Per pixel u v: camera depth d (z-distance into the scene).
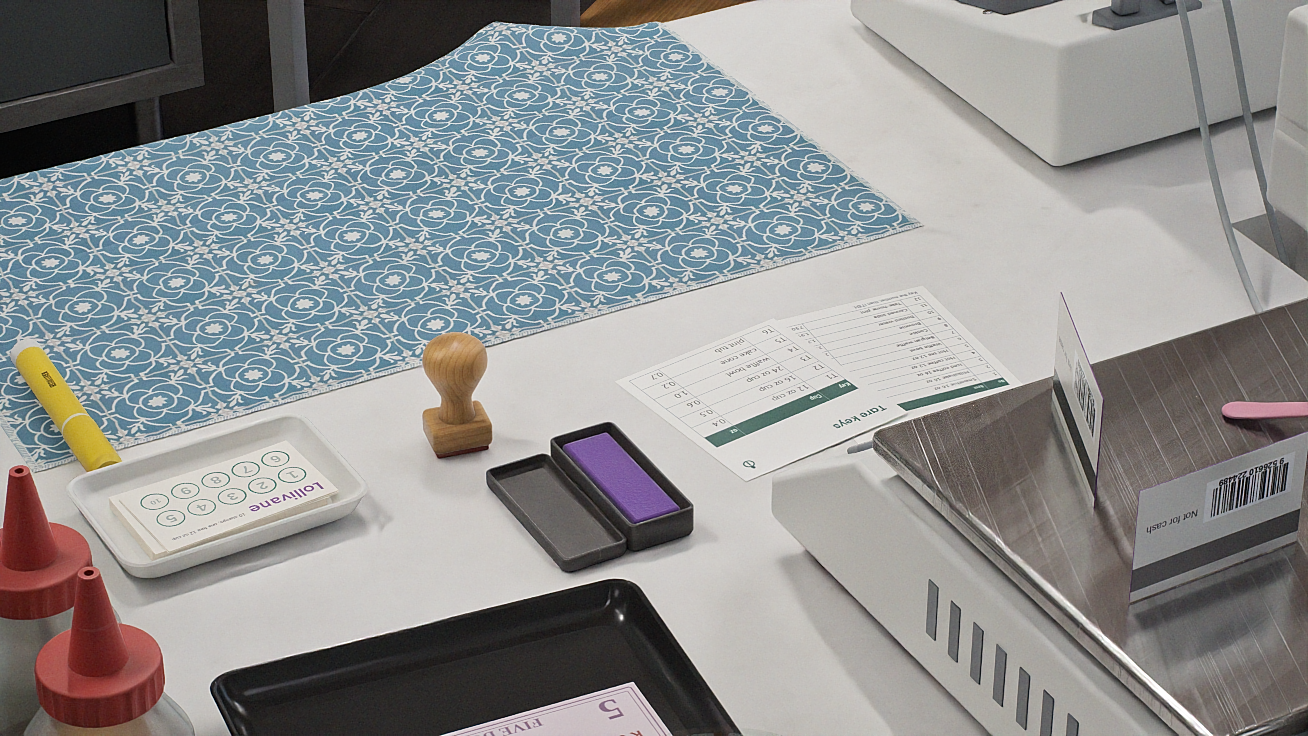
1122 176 1.872
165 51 3.604
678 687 1.468
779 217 1.830
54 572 1.257
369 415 1.665
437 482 1.616
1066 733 1.364
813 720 1.462
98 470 1.595
